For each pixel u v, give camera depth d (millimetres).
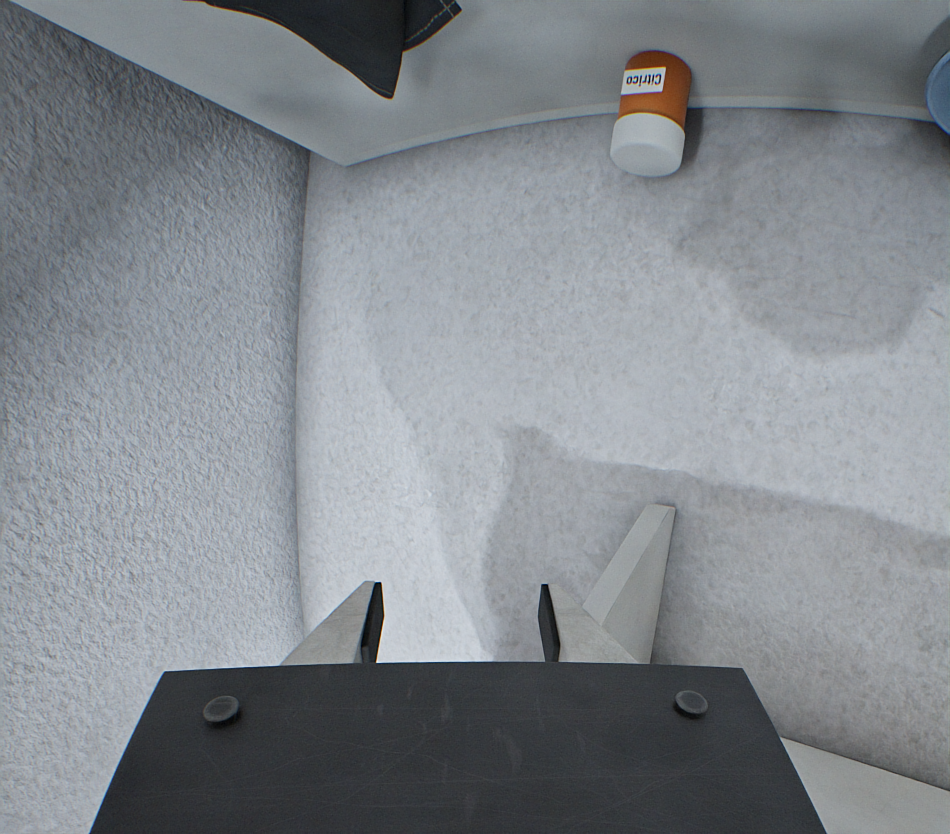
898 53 158
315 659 122
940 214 227
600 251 309
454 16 158
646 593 374
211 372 357
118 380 290
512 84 228
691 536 385
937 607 340
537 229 313
